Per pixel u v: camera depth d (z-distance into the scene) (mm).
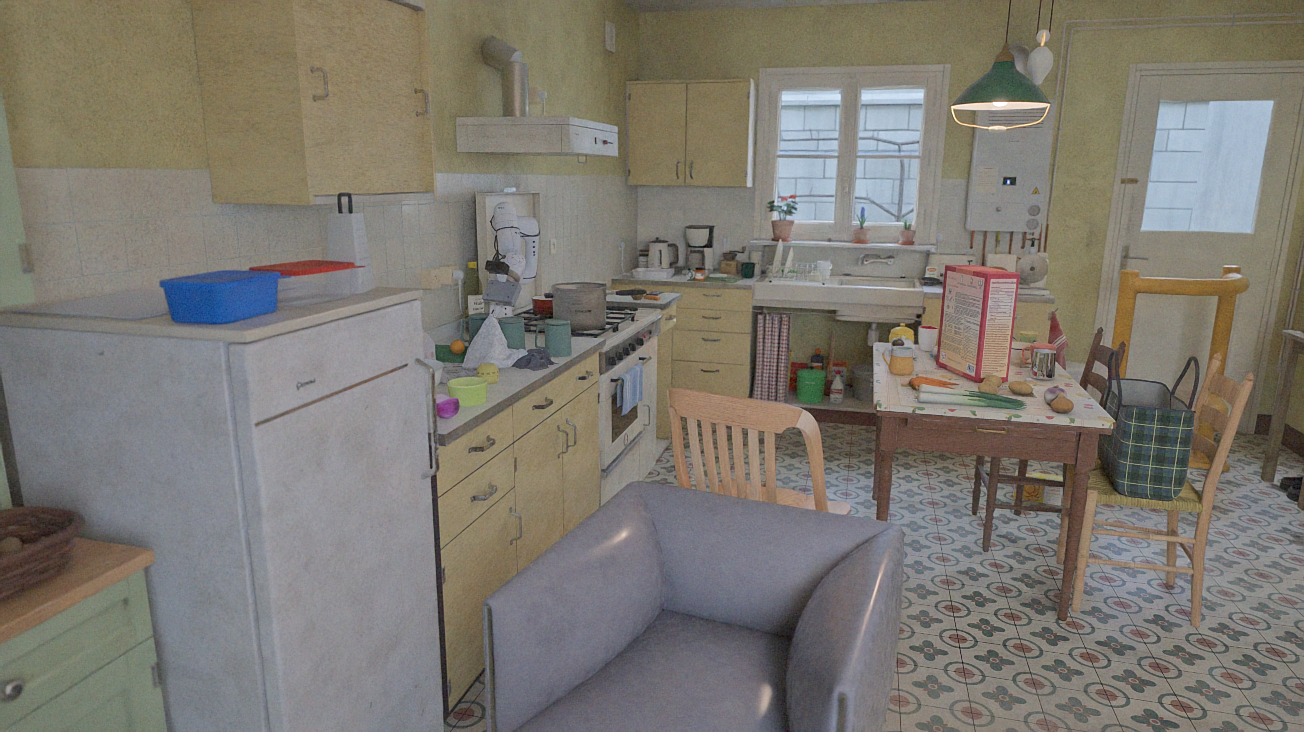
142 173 1799
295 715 1518
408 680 1909
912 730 2252
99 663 1278
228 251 2057
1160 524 3626
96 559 1312
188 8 1888
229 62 1898
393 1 2232
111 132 1719
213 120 1943
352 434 1631
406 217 2836
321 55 1935
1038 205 4765
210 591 1471
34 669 1183
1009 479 3266
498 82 3448
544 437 2672
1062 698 2398
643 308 4020
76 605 1233
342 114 2026
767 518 1912
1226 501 3896
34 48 1551
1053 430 2629
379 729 1802
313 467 1520
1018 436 2727
